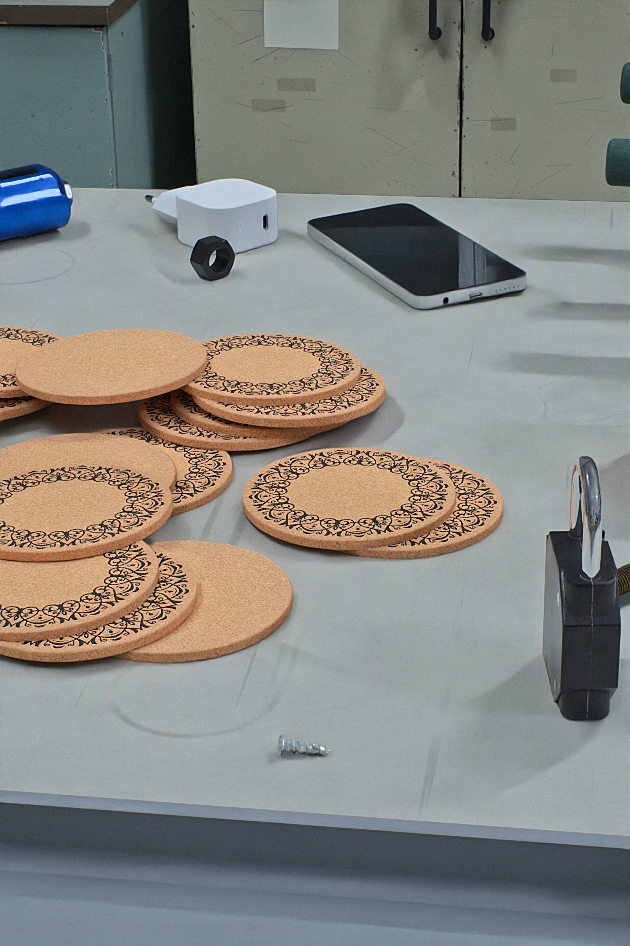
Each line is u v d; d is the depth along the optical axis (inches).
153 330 41.58
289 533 34.54
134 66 109.00
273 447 38.35
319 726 29.47
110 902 23.21
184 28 120.90
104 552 33.53
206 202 49.18
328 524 34.80
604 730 29.21
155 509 34.68
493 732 29.22
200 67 109.24
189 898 23.25
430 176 109.88
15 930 22.77
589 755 28.61
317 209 52.57
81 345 40.99
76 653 30.94
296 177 111.12
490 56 106.48
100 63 103.22
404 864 23.16
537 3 104.87
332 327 44.57
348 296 46.40
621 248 49.13
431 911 22.93
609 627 28.64
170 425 38.88
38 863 23.85
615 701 29.93
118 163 106.52
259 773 28.37
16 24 103.44
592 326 44.28
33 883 23.57
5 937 22.66
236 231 49.07
